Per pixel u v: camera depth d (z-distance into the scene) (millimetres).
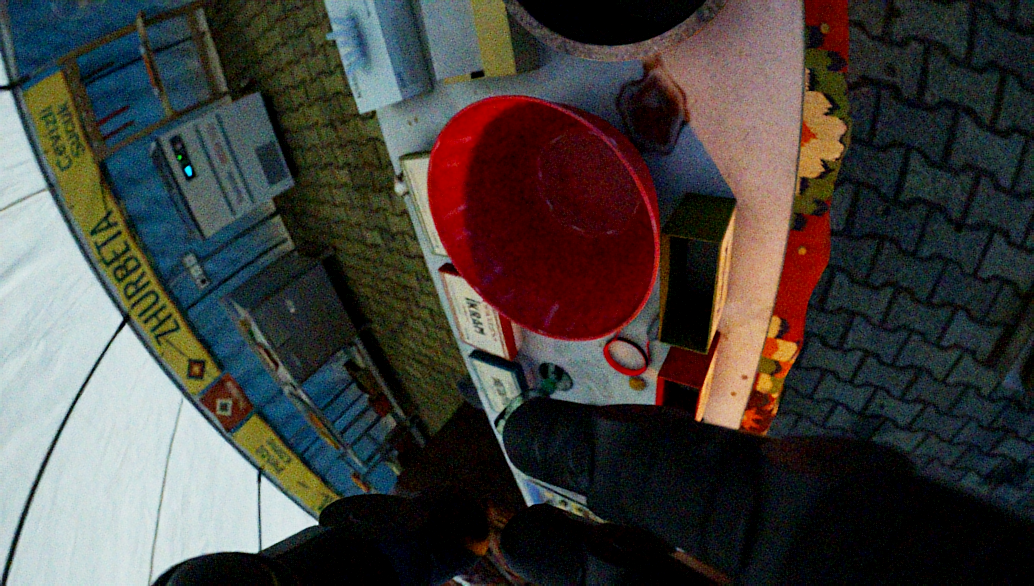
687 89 354
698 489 52
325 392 3857
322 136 2007
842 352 1133
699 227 358
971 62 448
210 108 2224
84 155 1439
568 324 484
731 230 393
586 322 469
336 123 1864
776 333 465
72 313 1412
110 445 1452
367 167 1952
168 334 2306
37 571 578
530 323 502
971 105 504
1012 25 316
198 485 2155
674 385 610
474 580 2363
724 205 389
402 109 581
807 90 284
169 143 1558
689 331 450
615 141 308
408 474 2092
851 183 836
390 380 3923
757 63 297
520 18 256
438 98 531
